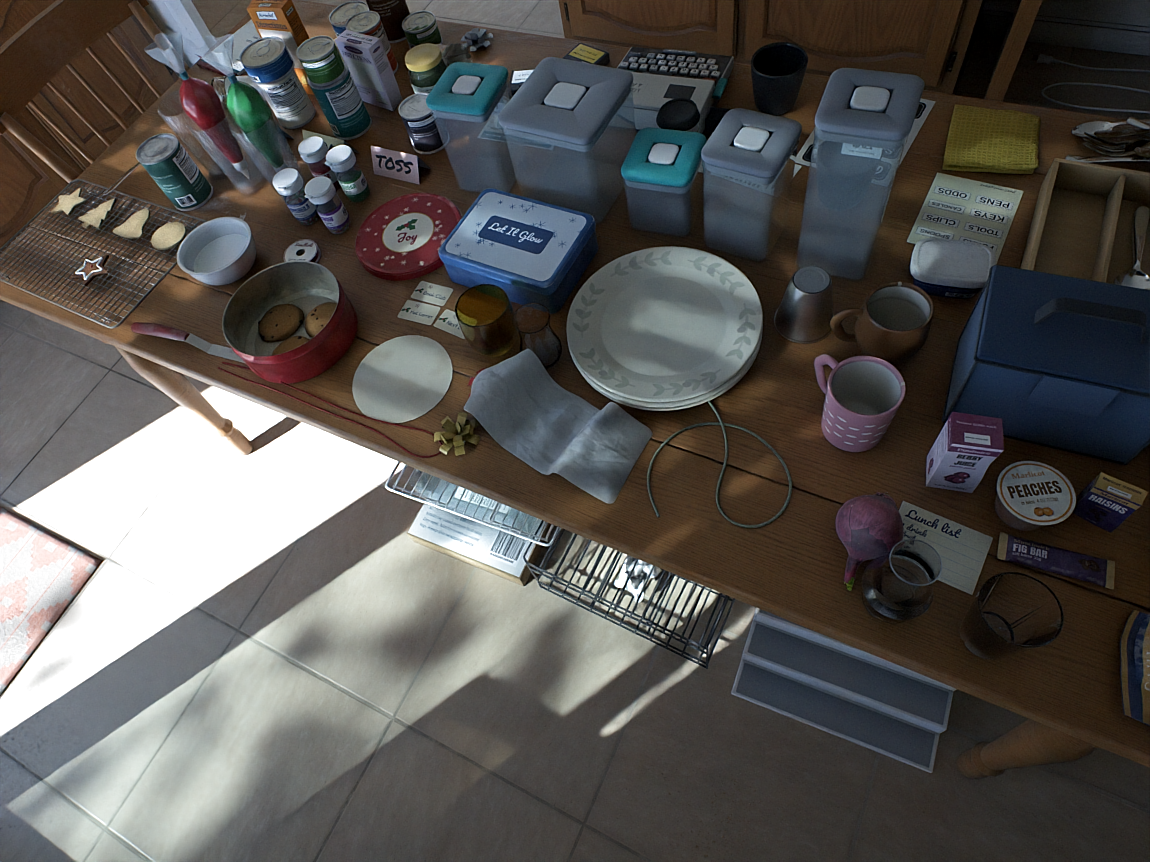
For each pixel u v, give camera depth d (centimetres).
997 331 80.1
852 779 138.7
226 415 207.5
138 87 258.8
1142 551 80.0
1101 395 76.1
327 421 106.7
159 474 200.9
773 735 144.5
